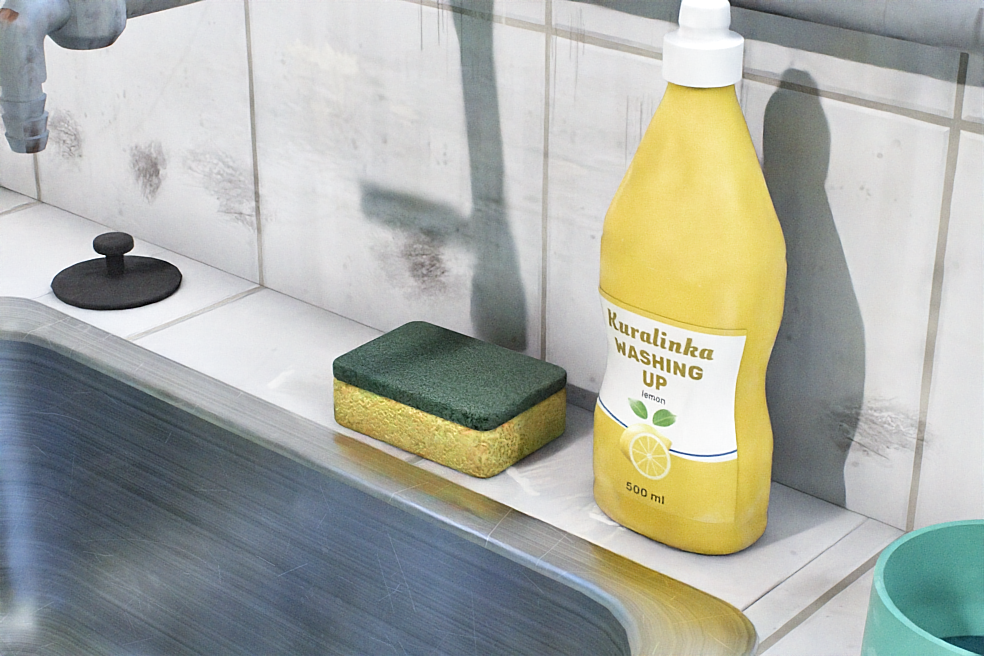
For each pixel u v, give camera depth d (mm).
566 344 871
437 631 798
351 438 845
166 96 1015
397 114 898
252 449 852
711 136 694
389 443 841
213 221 1022
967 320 722
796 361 784
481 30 844
